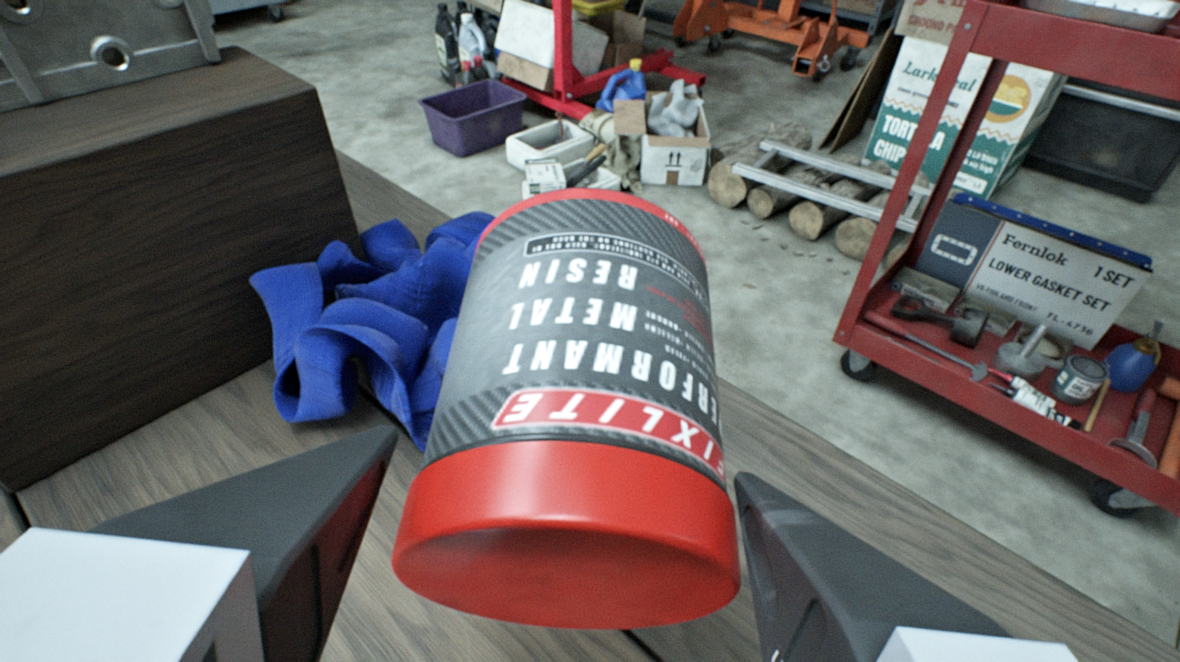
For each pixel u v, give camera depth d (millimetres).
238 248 309
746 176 1997
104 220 260
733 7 3451
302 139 307
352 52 3231
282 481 98
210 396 333
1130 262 1355
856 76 3176
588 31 2444
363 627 246
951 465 1363
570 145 2287
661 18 3413
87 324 274
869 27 3537
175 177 273
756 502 123
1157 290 1869
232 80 302
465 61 2512
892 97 2241
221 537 80
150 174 265
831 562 101
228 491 93
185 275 296
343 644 241
